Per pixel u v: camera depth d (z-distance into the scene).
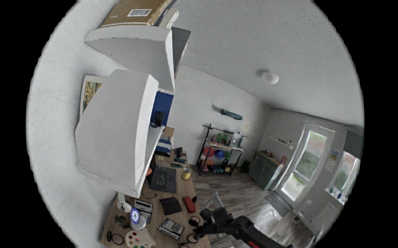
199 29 0.700
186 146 2.334
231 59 1.122
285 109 2.051
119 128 0.181
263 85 1.473
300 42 0.277
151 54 0.208
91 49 0.125
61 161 0.084
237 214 1.142
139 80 0.167
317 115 1.039
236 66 1.263
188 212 0.543
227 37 0.713
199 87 2.058
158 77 0.511
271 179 1.754
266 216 1.015
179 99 2.039
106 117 0.169
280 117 2.252
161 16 0.162
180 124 2.175
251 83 1.647
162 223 0.398
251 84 1.694
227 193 1.671
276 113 2.419
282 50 0.505
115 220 0.235
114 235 0.166
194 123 2.234
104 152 0.185
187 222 0.455
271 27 0.347
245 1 0.233
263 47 0.623
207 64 1.542
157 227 0.357
